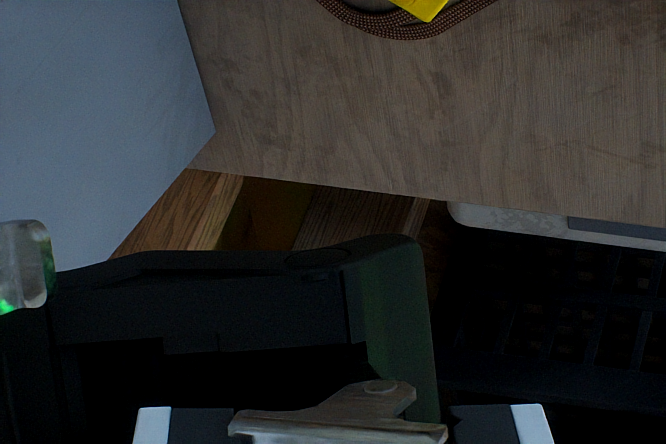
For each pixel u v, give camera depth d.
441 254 1.690
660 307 1.505
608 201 0.707
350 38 0.681
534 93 0.675
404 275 0.305
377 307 0.302
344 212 1.485
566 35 0.648
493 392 1.483
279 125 0.730
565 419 1.823
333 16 0.675
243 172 0.759
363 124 0.715
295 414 0.261
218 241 1.623
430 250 1.690
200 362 0.319
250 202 1.693
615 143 0.682
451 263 1.581
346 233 1.468
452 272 1.573
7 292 0.287
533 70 0.666
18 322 0.304
